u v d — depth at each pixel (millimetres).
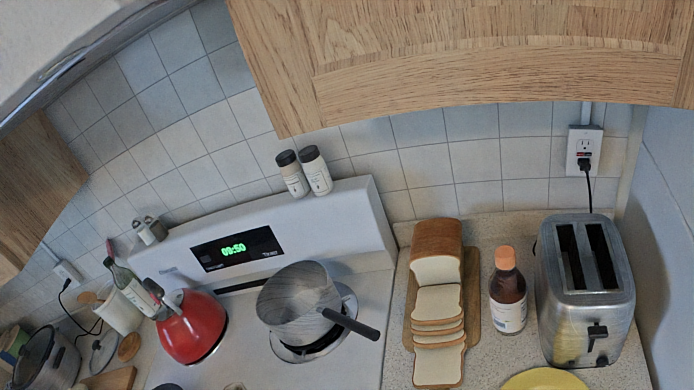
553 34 305
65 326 817
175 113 451
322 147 645
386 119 622
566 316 620
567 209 890
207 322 741
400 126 642
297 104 321
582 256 655
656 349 772
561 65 333
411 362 776
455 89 348
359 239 784
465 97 359
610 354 726
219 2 301
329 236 762
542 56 323
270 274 834
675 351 676
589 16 284
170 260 696
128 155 471
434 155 717
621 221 941
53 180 346
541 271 667
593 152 719
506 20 285
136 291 727
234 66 425
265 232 712
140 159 497
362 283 871
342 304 841
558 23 292
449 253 738
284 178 626
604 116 667
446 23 280
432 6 258
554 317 636
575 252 692
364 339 800
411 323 754
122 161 475
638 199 766
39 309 700
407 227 868
